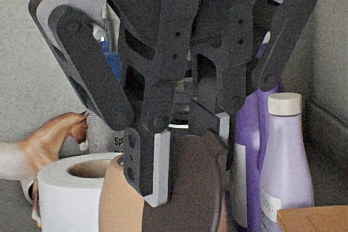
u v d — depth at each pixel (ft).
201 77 1.294
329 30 4.812
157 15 1.128
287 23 1.256
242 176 3.641
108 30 4.891
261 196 3.257
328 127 4.774
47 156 3.799
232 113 1.292
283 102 3.101
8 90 4.996
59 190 3.366
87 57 1.091
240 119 3.630
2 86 4.987
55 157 3.817
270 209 3.147
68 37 1.064
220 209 1.194
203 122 1.295
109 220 3.009
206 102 1.286
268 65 1.269
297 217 2.868
